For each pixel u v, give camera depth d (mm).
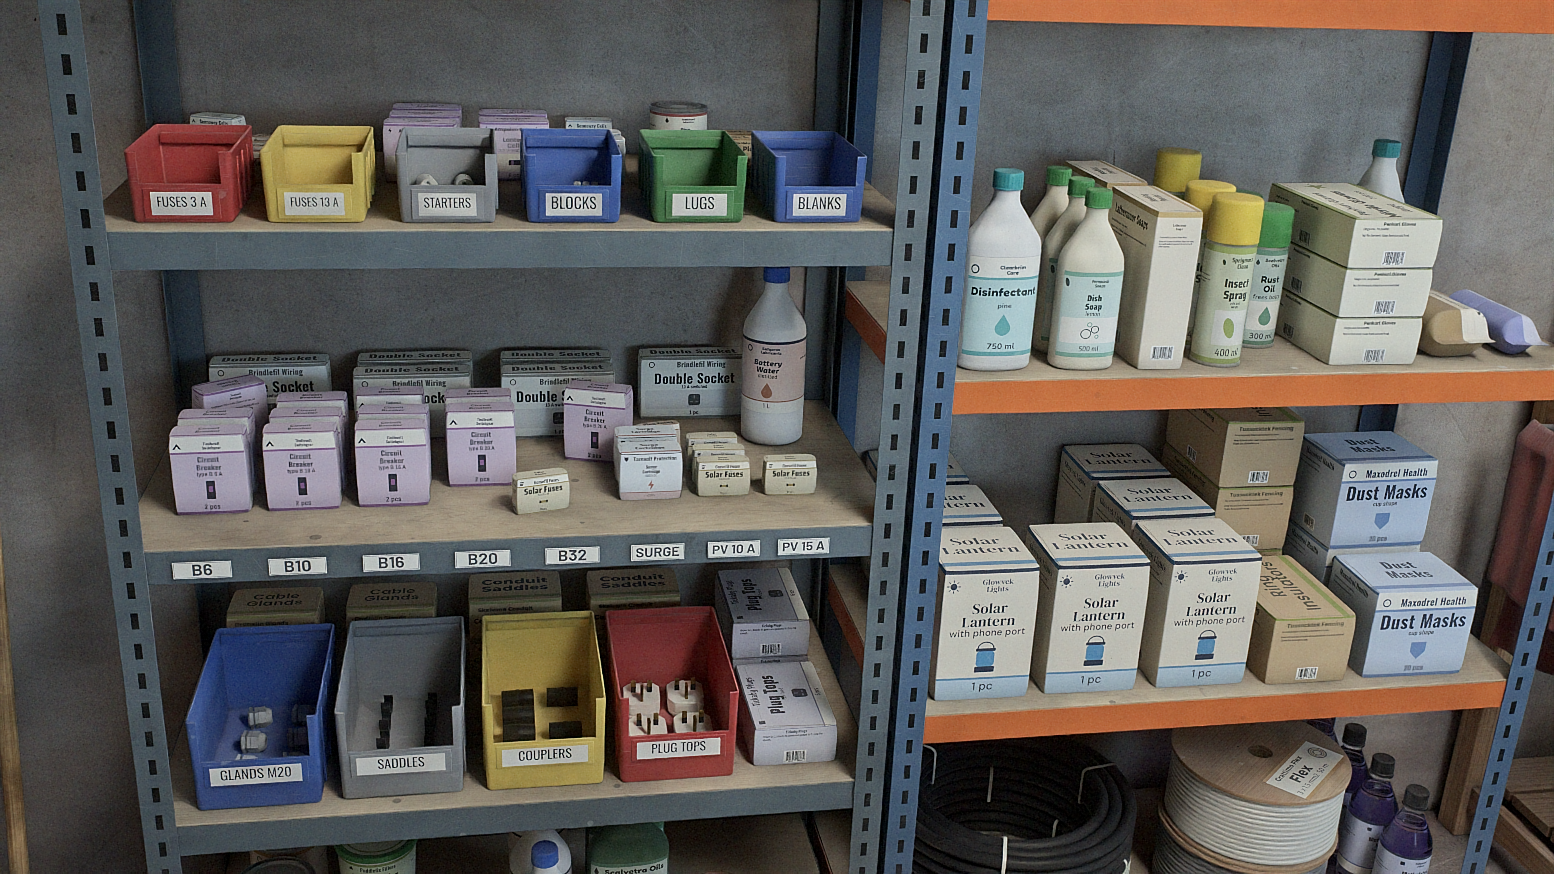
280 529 1725
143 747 1739
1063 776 2352
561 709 2056
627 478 1831
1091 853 2107
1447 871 2562
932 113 1636
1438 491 2481
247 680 2011
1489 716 2573
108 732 2219
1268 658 2011
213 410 1798
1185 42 2133
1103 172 1968
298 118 1958
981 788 2410
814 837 2446
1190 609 1967
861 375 2227
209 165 1706
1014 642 1936
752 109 2057
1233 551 1971
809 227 1670
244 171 1632
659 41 2003
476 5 1948
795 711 1978
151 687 1715
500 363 2124
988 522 2034
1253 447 2128
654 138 1778
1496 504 2510
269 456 1744
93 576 2130
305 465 1756
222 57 1916
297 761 1810
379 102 1969
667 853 2146
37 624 2140
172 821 1780
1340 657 2029
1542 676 2660
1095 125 2152
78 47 1463
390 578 2209
